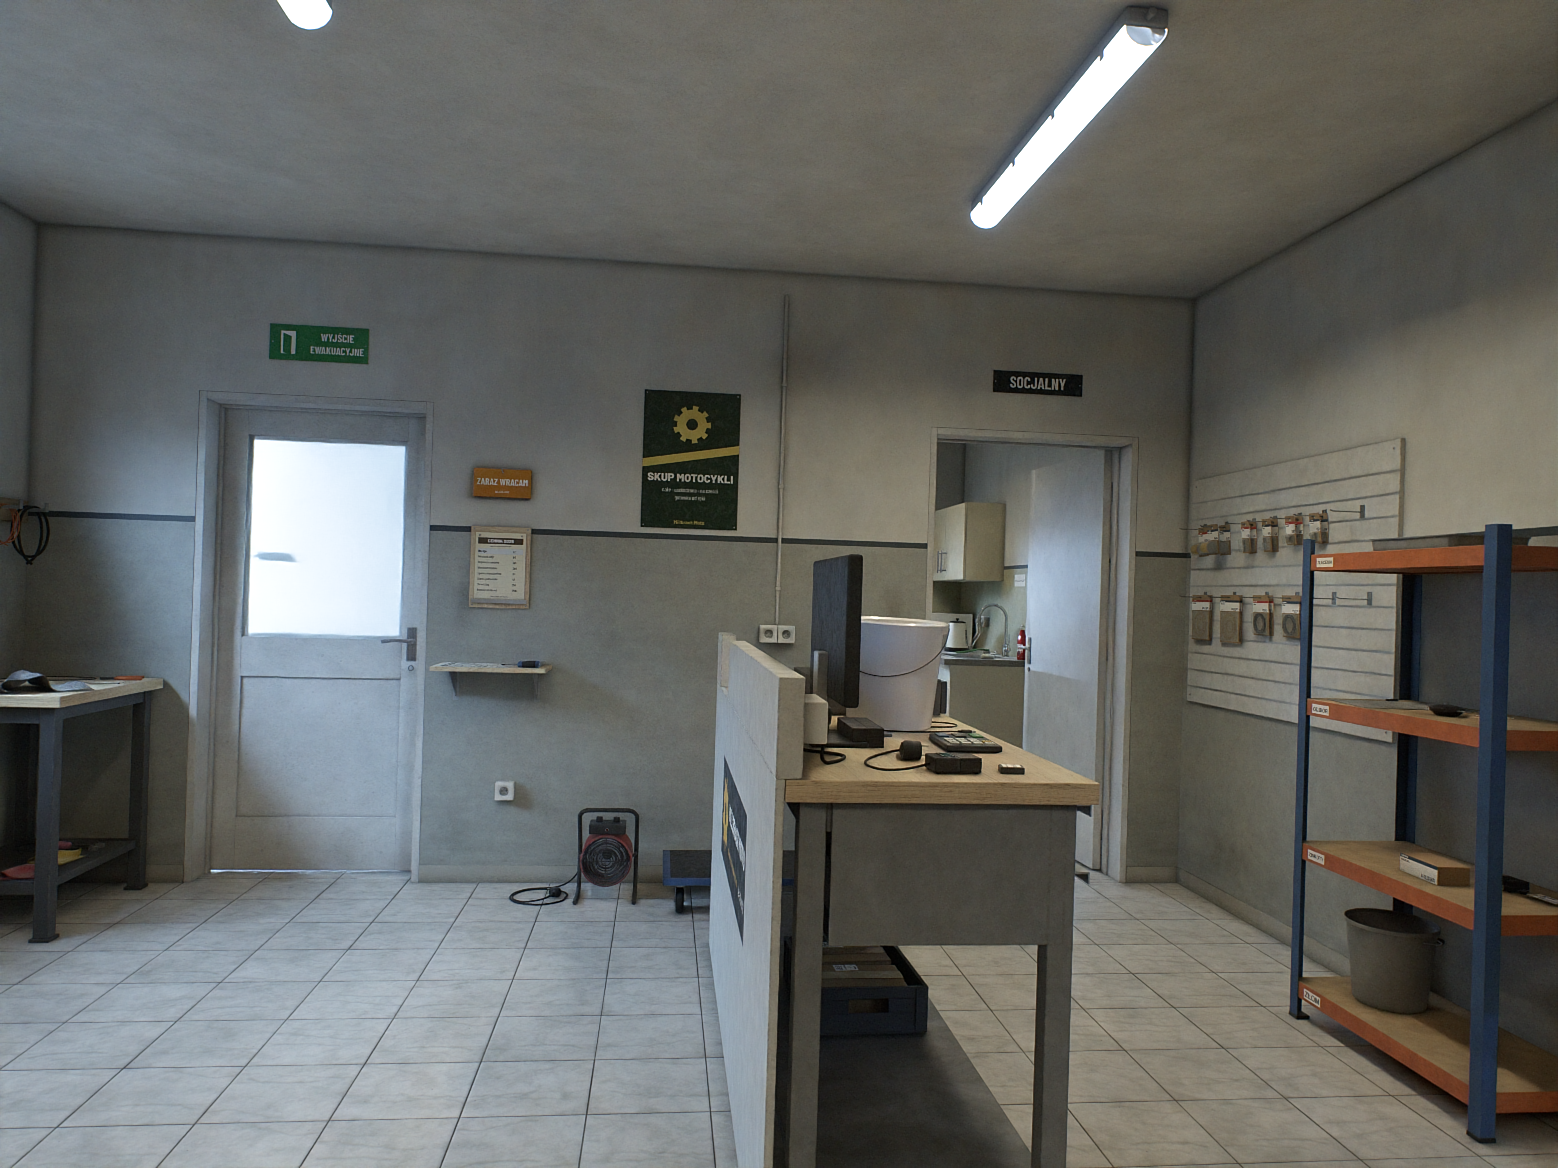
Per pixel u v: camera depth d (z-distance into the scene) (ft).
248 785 15.007
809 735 6.211
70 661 14.209
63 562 14.199
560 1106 8.487
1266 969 12.236
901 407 15.484
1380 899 11.485
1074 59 9.055
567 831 14.945
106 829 14.260
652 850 15.078
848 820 6.191
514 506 14.863
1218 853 14.816
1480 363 10.307
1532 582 9.608
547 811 14.913
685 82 9.679
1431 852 10.526
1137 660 15.888
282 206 13.224
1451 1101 9.057
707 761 15.166
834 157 11.231
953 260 14.515
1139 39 8.245
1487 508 10.162
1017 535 23.681
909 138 10.710
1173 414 15.952
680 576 15.123
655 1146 7.921
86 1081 8.658
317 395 14.566
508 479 14.777
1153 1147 8.133
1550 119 9.571
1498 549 8.371
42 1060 9.006
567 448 14.945
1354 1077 9.466
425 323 14.727
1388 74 9.143
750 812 7.575
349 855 15.119
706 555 15.164
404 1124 8.129
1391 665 11.352
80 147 11.585
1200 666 15.368
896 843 6.223
